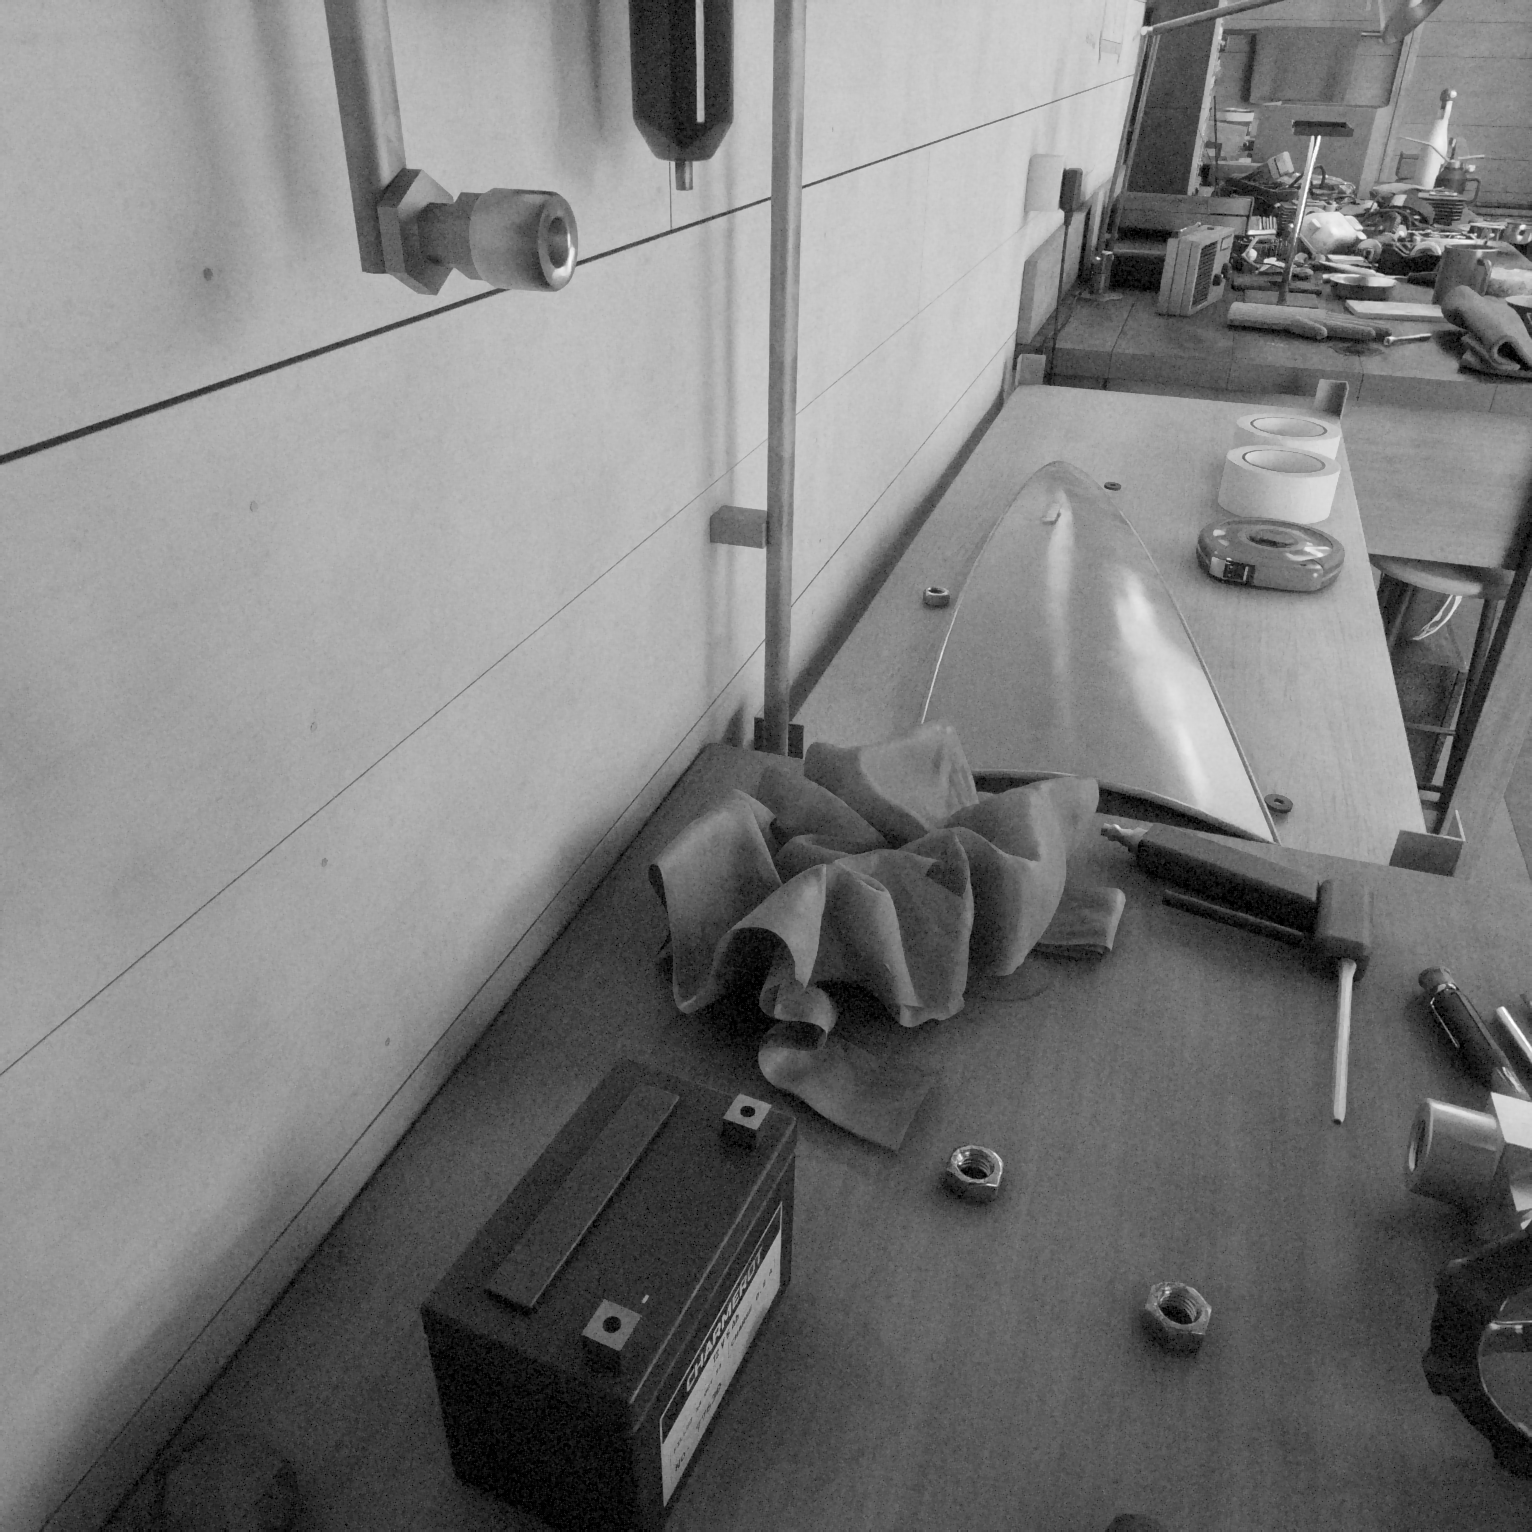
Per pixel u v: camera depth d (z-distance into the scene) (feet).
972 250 4.566
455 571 1.591
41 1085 1.093
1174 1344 1.435
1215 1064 1.845
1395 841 2.598
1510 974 2.032
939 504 4.393
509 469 1.675
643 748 2.317
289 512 1.271
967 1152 1.653
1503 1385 1.413
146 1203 1.248
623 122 1.811
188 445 1.126
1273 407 5.592
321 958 1.460
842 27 2.687
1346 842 2.592
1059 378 6.134
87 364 1.008
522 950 1.976
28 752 1.020
